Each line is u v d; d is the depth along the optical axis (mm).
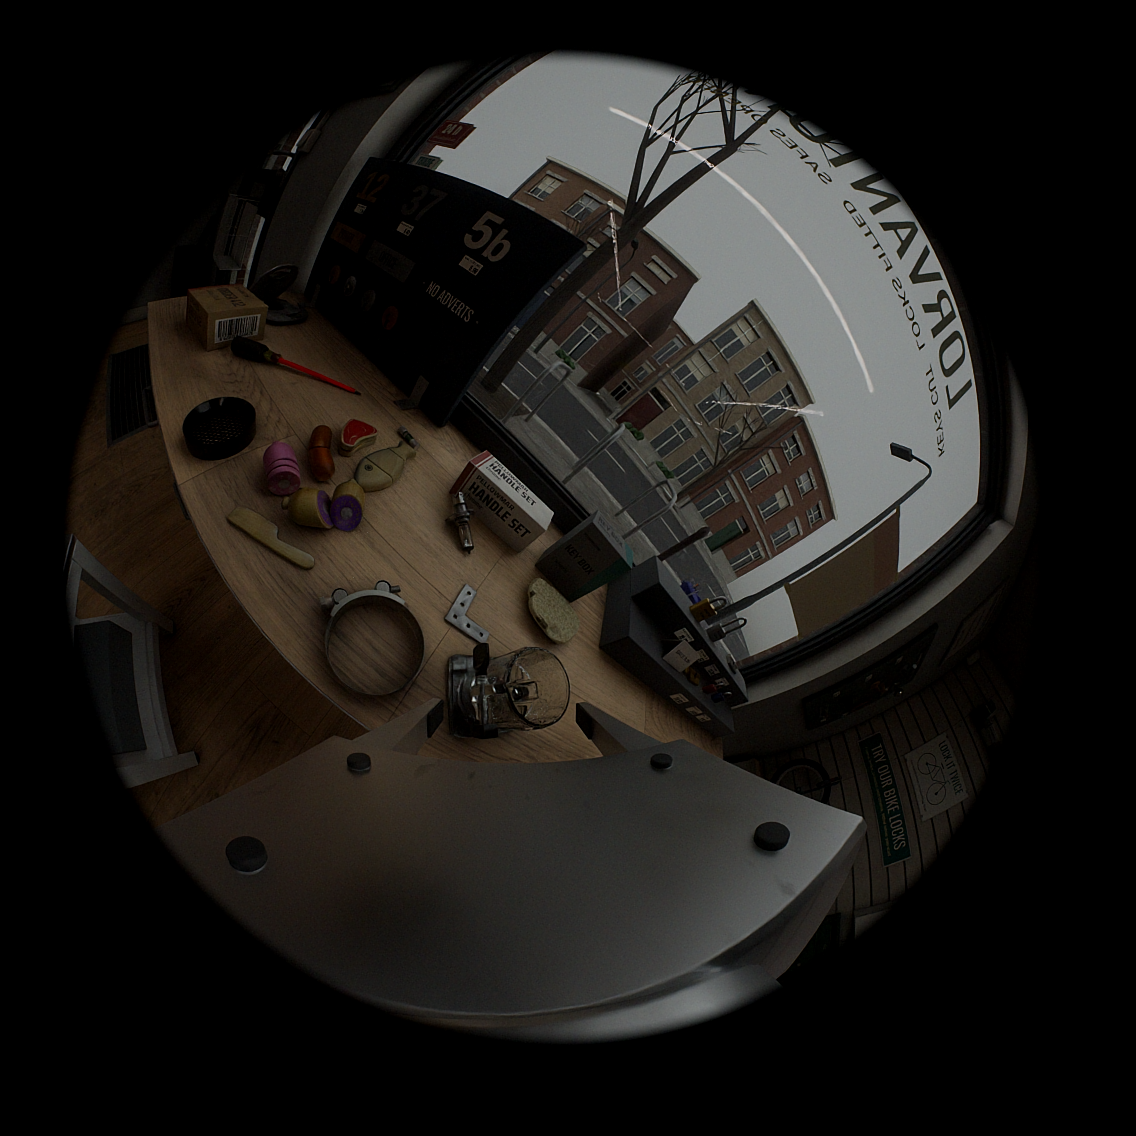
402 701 186
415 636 232
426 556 292
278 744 286
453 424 483
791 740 810
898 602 341
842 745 634
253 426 147
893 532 295
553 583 441
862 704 493
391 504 288
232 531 121
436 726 120
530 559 437
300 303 255
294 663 131
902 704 428
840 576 418
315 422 237
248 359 152
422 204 160
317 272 231
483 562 357
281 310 198
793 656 591
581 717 141
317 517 182
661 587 448
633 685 451
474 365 353
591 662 404
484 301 284
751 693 669
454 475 406
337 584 195
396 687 190
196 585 260
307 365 248
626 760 52
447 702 217
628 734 98
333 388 280
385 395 368
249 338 146
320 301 284
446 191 146
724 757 1061
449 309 295
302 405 225
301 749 327
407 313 307
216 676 232
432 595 272
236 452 135
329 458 216
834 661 475
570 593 440
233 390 133
